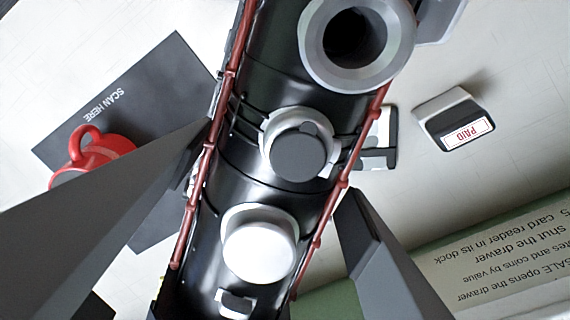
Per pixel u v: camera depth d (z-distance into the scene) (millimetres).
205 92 455
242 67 98
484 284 408
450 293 423
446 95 404
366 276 86
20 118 515
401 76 414
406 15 62
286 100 87
